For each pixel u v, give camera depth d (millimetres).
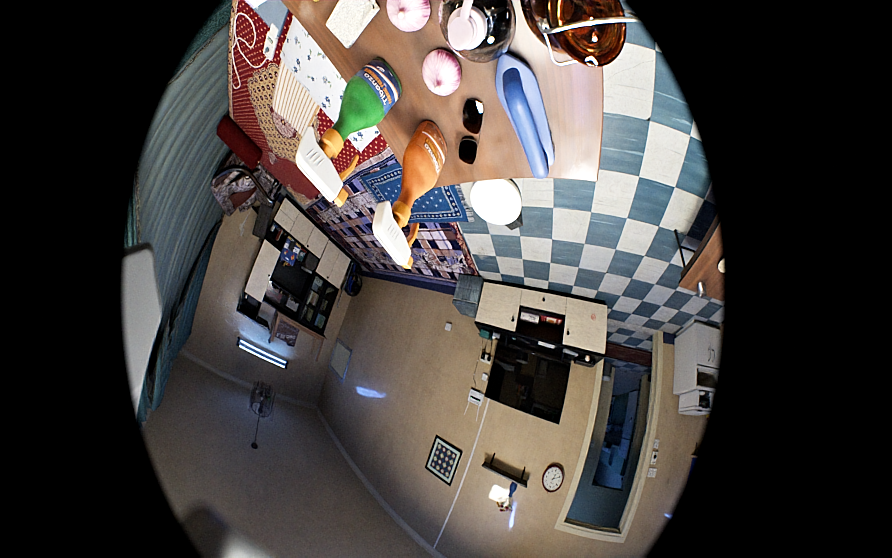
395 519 2024
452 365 2612
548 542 1040
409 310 3421
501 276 2153
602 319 1350
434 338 2935
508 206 775
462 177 392
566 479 1274
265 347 2945
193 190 747
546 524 1164
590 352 1343
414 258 2825
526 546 1154
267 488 1253
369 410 3101
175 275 829
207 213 1306
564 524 1041
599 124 151
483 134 286
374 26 173
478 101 235
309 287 3345
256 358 2774
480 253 1987
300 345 3626
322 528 1306
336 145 204
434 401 2553
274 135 902
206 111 454
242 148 904
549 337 1923
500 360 2083
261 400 1776
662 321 921
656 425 742
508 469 1700
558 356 1823
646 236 653
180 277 955
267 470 1479
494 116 248
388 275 4092
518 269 1874
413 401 2727
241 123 805
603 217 848
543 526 1172
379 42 197
